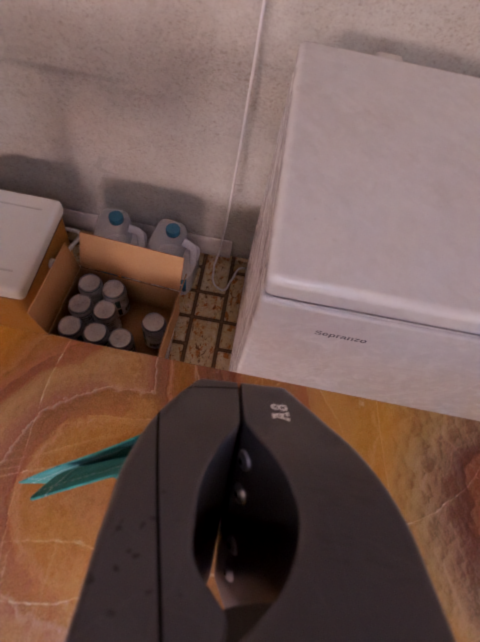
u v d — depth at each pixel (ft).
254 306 2.275
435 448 1.542
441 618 0.243
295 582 0.248
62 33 3.142
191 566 0.247
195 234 4.965
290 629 0.226
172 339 4.620
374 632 0.231
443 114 2.493
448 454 1.537
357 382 2.734
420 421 1.581
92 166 4.268
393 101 2.491
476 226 2.114
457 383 2.522
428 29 2.772
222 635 0.219
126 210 4.781
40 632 1.171
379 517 0.297
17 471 1.345
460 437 1.572
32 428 1.408
